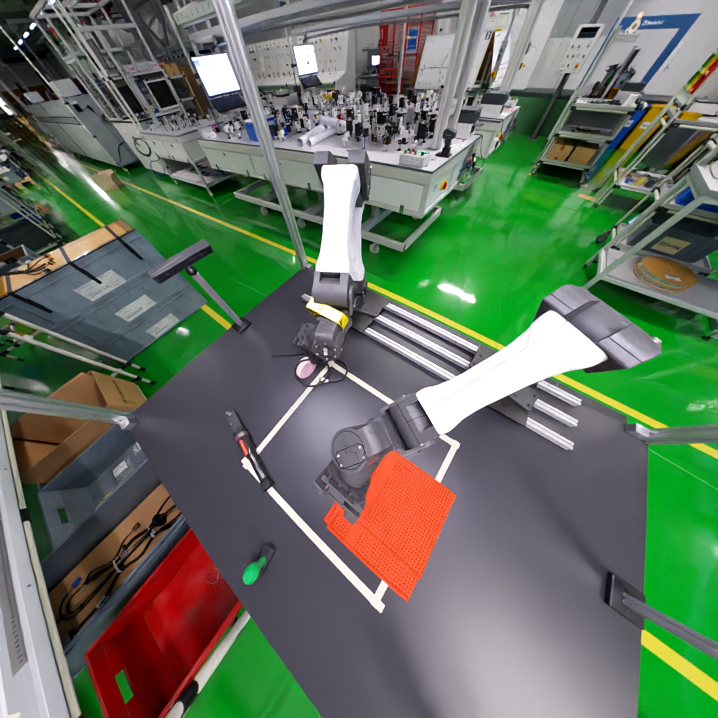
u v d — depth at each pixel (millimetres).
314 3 1277
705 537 927
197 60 2021
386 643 329
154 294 1639
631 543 369
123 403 1138
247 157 2188
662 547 924
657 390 1322
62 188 4885
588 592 340
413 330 670
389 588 366
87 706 777
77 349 1862
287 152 1840
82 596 794
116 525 935
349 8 2177
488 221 2545
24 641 313
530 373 184
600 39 3293
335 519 424
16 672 295
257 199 2793
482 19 1101
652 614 290
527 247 2225
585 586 345
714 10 2626
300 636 339
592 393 1346
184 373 641
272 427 538
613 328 181
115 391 1176
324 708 295
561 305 170
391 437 260
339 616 350
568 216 2538
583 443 467
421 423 257
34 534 1110
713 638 764
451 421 228
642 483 416
